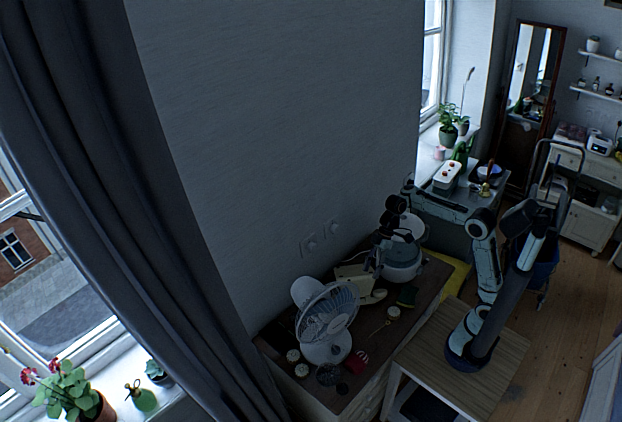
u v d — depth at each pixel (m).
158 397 0.982
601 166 1.860
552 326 1.833
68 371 0.761
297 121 0.938
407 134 1.481
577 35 1.830
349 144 1.172
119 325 1.104
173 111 0.652
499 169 1.921
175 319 0.648
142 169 0.493
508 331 1.089
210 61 0.666
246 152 0.847
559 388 1.509
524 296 2.058
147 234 0.527
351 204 1.343
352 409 1.105
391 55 1.151
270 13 0.720
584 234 2.184
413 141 1.557
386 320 1.151
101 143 0.410
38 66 0.320
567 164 2.051
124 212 0.481
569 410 1.394
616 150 1.909
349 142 1.167
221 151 0.787
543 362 1.659
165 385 0.967
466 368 0.978
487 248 0.761
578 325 1.793
